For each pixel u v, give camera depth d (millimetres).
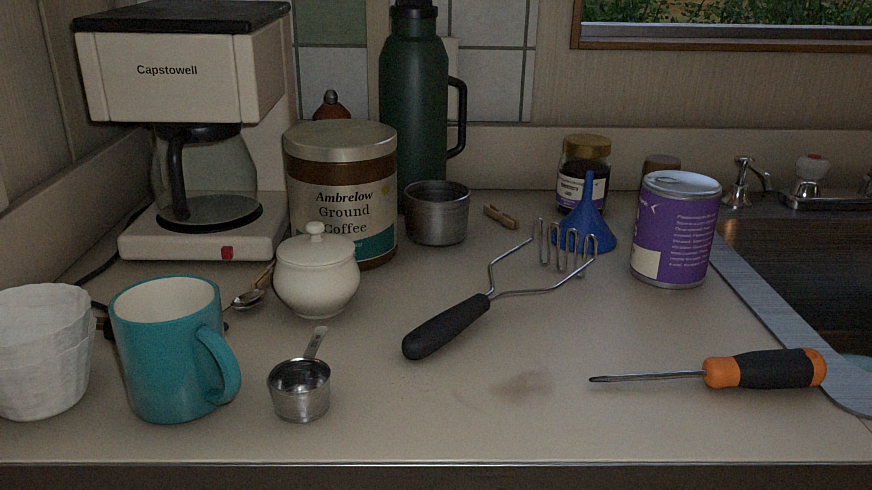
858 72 1018
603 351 643
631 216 961
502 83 1011
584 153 912
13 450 508
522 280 775
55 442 516
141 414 533
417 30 859
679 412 561
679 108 1035
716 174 1049
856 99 1035
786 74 1017
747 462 512
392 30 880
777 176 1053
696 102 1032
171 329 497
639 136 1022
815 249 970
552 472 508
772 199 1023
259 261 809
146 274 773
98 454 505
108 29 685
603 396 579
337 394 576
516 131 1015
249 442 520
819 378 579
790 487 519
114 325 504
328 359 623
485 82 1010
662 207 731
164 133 764
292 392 525
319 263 652
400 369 611
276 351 634
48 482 503
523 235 893
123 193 924
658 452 517
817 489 520
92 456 503
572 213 861
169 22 683
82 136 855
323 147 719
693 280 759
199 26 685
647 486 516
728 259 826
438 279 774
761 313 706
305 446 517
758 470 511
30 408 526
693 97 1029
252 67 703
